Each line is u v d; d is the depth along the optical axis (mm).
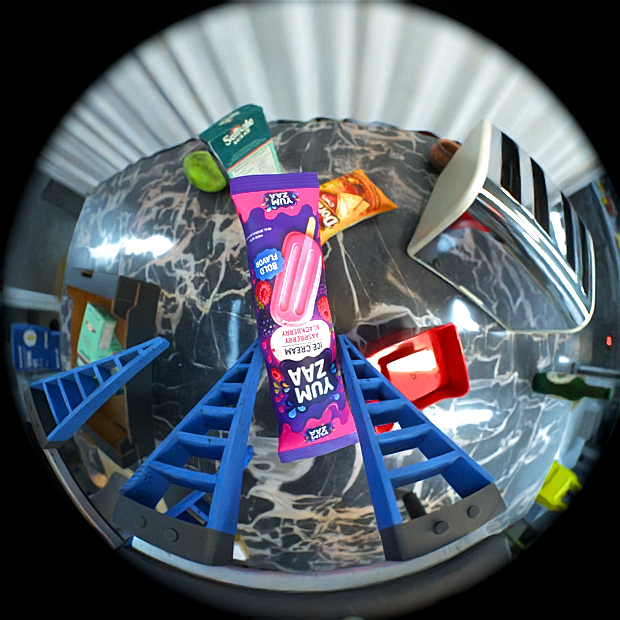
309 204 112
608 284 333
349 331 326
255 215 103
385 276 331
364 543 278
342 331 326
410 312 325
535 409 289
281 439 113
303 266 107
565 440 738
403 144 356
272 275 102
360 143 358
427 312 323
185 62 144
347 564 267
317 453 122
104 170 358
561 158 198
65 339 354
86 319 255
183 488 306
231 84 238
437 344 229
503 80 115
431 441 61
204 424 72
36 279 795
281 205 108
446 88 214
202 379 327
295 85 263
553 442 266
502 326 314
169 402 326
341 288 332
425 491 289
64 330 357
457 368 203
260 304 105
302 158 358
